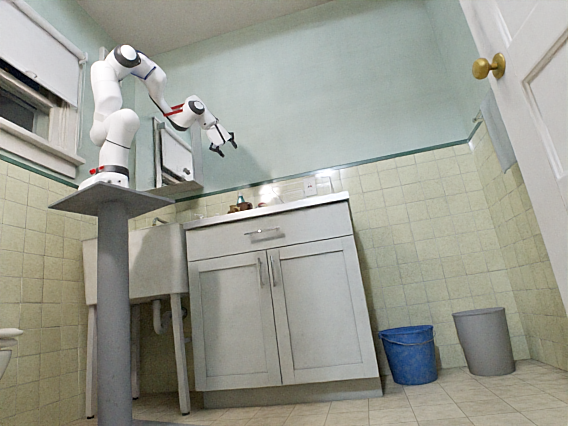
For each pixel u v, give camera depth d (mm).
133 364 1954
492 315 1468
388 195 1982
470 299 1750
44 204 1648
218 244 1641
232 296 1571
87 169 1996
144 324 2152
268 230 1553
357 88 2202
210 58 2551
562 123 710
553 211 765
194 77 2543
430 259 1846
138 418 1506
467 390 1295
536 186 813
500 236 1745
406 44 2194
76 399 1604
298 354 1441
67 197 1225
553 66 707
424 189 1941
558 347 1350
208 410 1516
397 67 2171
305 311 1477
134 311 2033
